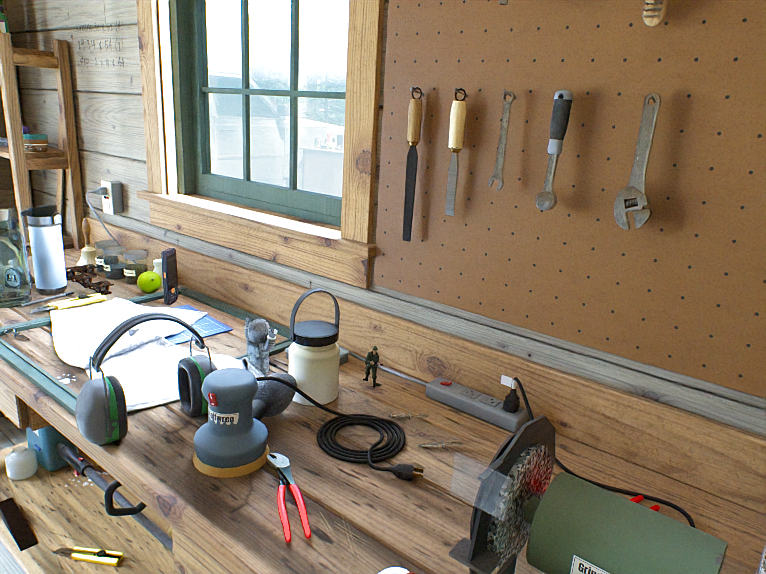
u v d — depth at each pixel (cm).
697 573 53.5
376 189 129.3
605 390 100.6
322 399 112.9
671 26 85.1
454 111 106.6
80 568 157.0
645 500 90.6
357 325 135.9
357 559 75.3
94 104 202.1
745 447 88.3
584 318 102.3
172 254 161.7
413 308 129.4
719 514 88.3
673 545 55.8
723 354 89.3
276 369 127.9
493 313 113.9
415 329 125.0
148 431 101.4
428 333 122.9
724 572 76.8
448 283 119.3
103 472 197.4
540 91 99.3
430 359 124.0
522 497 67.0
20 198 202.8
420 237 121.5
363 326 134.7
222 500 84.9
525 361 110.1
